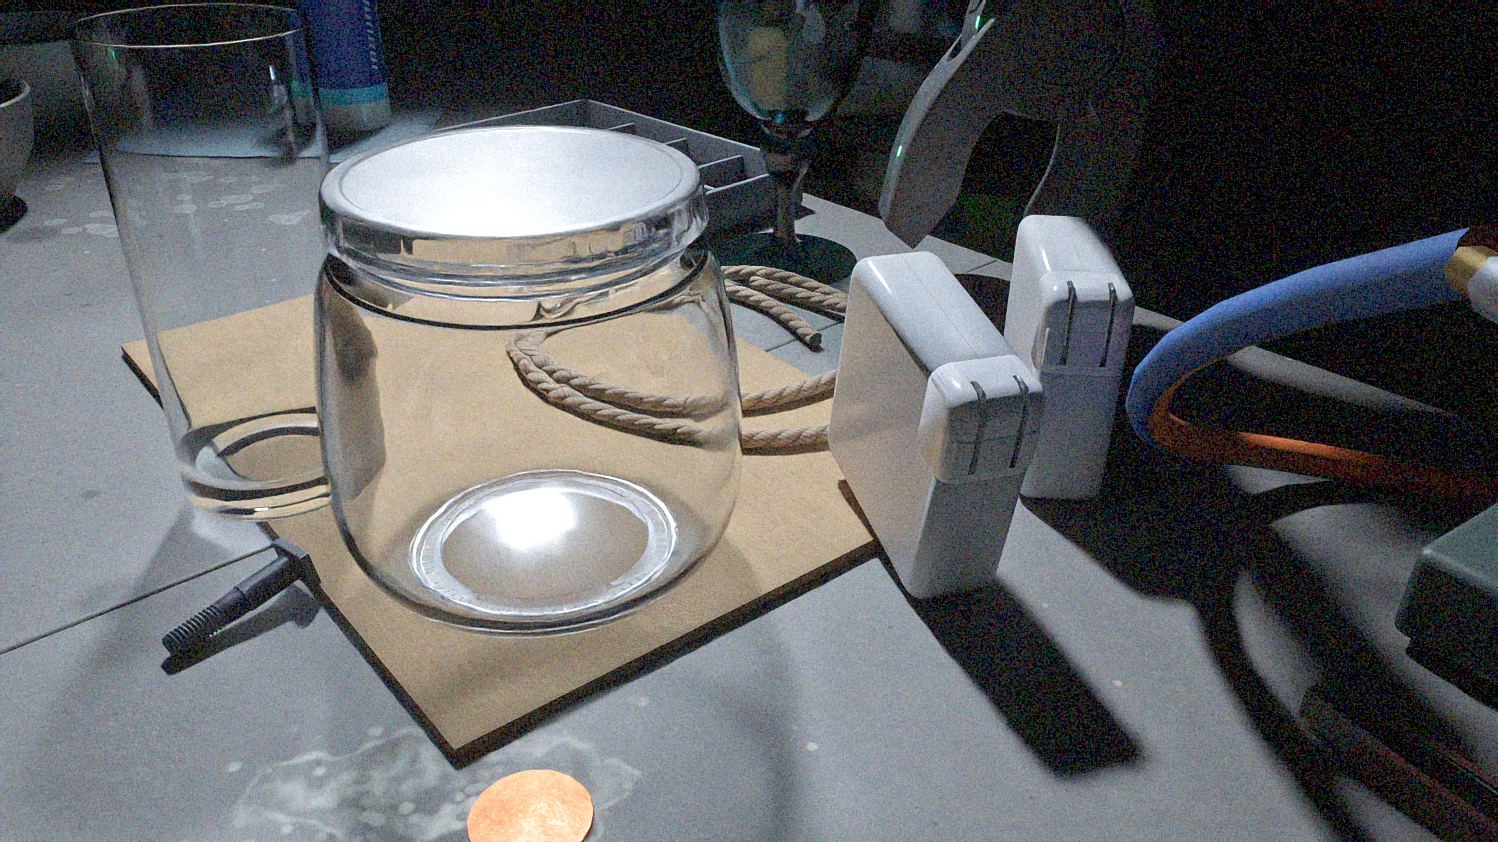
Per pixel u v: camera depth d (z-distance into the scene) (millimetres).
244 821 279
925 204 476
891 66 790
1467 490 404
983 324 335
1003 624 348
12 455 422
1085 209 470
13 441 430
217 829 276
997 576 369
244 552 373
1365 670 334
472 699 309
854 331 368
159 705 312
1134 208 2965
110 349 498
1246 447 401
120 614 345
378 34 784
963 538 339
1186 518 400
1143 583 367
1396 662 337
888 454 355
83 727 305
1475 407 1620
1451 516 405
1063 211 475
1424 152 4071
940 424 317
